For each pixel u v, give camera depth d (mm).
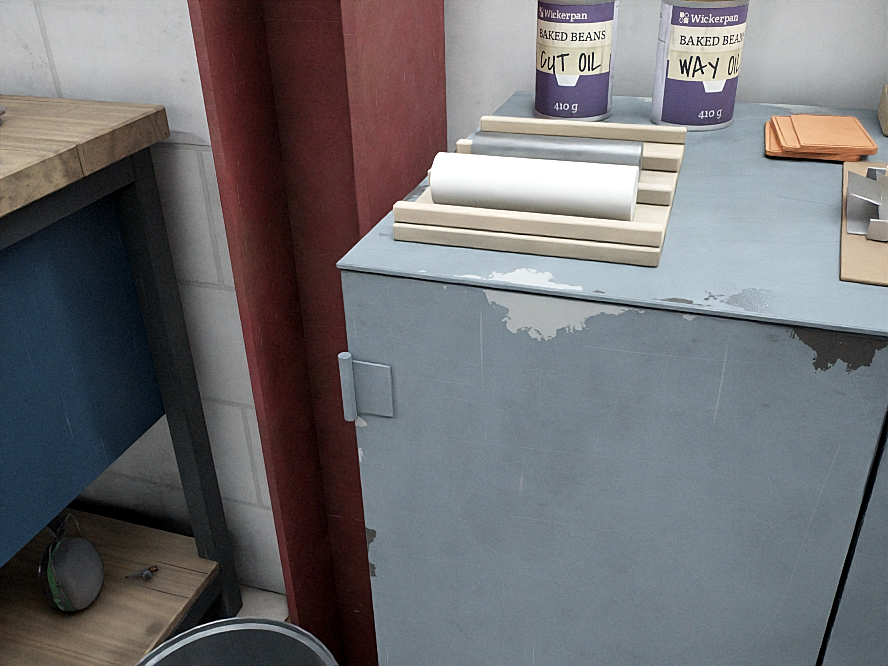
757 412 482
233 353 1235
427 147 905
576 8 729
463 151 659
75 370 1040
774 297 468
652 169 620
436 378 545
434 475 586
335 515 1152
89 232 1030
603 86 769
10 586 1322
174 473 1410
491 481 573
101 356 1082
